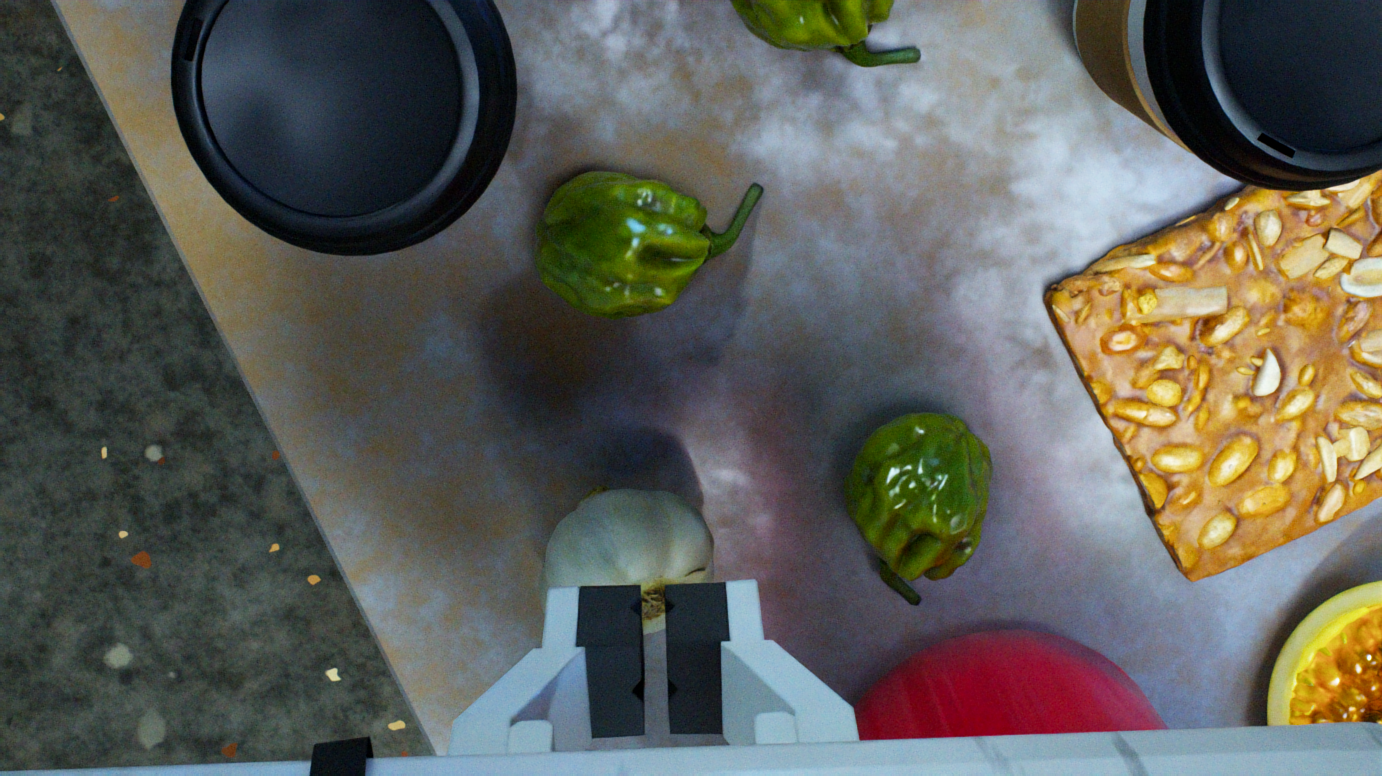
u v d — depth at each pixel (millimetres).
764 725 192
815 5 337
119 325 1118
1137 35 292
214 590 1176
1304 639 407
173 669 1193
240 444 1145
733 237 372
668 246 351
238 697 1201
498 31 275
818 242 385
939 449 369
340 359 390
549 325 389
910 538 372
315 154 272
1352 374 388
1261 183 287
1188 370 387
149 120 373
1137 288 381
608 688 215
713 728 219
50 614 1178
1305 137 273
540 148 377
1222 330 382
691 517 373
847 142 378
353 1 265
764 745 180
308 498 400
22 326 1117
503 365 392
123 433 1141
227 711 1204
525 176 379
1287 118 272
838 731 191
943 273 387
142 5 366
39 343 1121
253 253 382
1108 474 403
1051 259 387
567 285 361
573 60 371
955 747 178
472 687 416
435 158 273
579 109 374
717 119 376
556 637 212
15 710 1200
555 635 213
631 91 374
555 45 370
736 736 215
